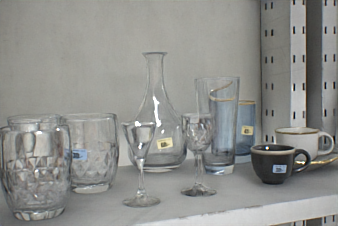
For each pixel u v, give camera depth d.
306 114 0.944
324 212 0.564
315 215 0.559
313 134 0.686
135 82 0.868
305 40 0.877
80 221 0.492
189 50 0.901
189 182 0.644
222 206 0.531
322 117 0.904
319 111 0.908
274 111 0.923
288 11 0.865
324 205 0.563
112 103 0.855
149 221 0.486
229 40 0.930
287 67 0.878
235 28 0.933
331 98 0.906
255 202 0.543
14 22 0.785
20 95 0.797
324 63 0.895
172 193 0.591
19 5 0.786
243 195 0.573
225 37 0.927
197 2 0.900
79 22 0.823
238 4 0.932
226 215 0.516
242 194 0.578
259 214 0.531
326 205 0.564
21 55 0.793
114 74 0.852
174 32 0.888
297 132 0.740
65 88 0.823
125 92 0.862
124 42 0.855
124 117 0.865
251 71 0.953
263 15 0.939
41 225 0.483
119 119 0.862
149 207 0.535
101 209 0.532
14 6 0.783
